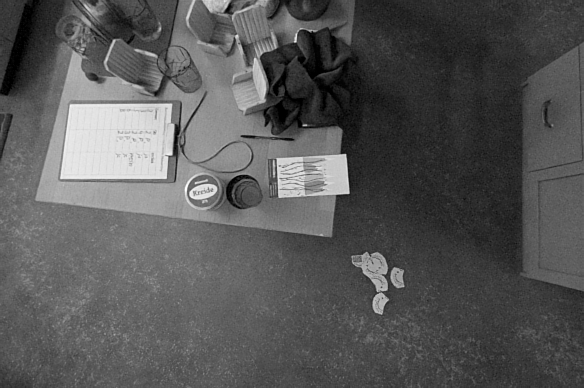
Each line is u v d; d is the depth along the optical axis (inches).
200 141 27.09
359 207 55.40
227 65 28.20
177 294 53.91
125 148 27.03
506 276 52.70
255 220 25.81
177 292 53.97
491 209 54.62
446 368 50.66
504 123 57.10
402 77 59.20
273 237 55.01
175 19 29.14
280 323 52.60
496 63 59.07
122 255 55.32
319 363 51.38
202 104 27.65
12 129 59.96
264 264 54.29
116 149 27.04
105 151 27.04
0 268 55.62
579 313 51.39
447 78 58.88
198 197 24.25
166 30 28.80
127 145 27.07
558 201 45.99
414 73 59.26
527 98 56.35
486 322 51.61
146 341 52.80
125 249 55.48
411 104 58.26
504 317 51.65
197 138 27.15
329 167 26.29
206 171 26.63
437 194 55.35
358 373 50.95
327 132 26.86
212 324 52.92
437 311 52.13
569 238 43.40
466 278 52.85
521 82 58.29
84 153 27.07
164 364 52.11
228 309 53.24
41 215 56.98
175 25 29.04
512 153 56.14
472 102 57.95
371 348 51.51
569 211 43.91
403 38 60.53
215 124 27.31
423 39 60.36
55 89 61.07
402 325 51.94
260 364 51.64
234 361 51.84
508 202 54.73
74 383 52.06
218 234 55.40
